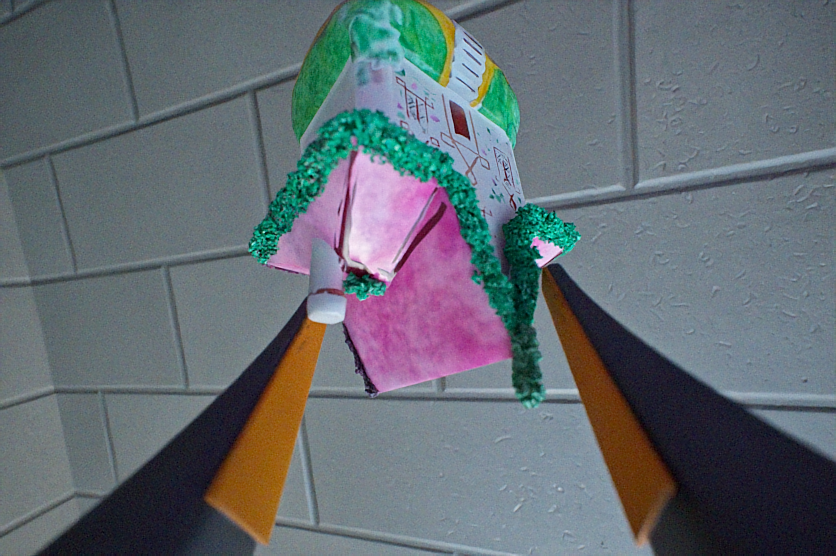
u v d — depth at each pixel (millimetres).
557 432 378
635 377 55
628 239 334
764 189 300
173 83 481
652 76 314
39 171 590
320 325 99
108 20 502
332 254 94
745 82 296
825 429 308
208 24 452
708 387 51
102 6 502
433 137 103
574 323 70
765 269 306
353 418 458
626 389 54
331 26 110
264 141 448
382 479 456
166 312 542
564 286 80
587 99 331
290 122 433
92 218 567
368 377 127
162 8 471
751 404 321
